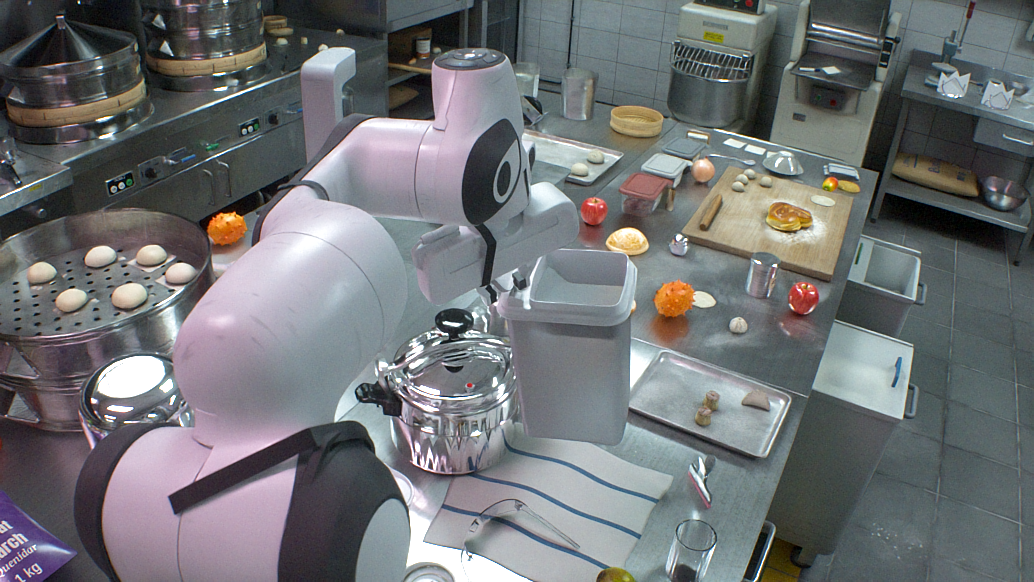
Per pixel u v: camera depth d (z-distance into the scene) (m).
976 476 2.594
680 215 2.357
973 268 3.912
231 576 0.407
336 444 0.436
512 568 1.247
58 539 1.193
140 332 1.399
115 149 2.703
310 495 0.409
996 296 3.677
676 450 1.497
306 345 0.445
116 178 2.769
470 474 1.419
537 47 5.487
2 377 1.372
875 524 2.401
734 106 4.265
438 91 0.734
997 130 3.684
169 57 3.120
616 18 5.100
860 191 2.616
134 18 3.415
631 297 0.980
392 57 4.670
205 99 3.092
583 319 0.958
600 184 2.516
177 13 3.005
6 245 1.596
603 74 5.348
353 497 0.415
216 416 0.440
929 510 2.455
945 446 2.724
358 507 0.414
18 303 1.546
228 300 0.439
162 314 1.425
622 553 1.281
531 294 0.987
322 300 0.462
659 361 1.723
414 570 1.217
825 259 2.123
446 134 0.695
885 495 2.511
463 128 0.695
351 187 0.710
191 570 0.414
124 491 0.435
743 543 1.307
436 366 1.370
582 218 2.267
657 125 2.899
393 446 1.472
